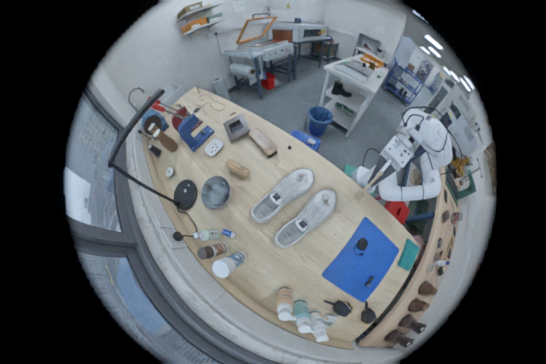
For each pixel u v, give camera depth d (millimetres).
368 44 1550
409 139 183
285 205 527
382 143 1560
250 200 537
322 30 1305
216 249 373
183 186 545
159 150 621
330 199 476
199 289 263
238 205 531
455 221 368
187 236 428
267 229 497
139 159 469
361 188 539
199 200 541
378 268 405
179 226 460
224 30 904
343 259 439
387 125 1693
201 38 817
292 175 513
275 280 426
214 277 369
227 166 546
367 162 1459
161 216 379
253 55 1141
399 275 373
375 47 1494
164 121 681
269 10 874
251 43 1335
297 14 1193
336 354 155
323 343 237
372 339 216
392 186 368
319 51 2348
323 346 215
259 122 675
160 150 632
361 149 1523
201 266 370
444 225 407
